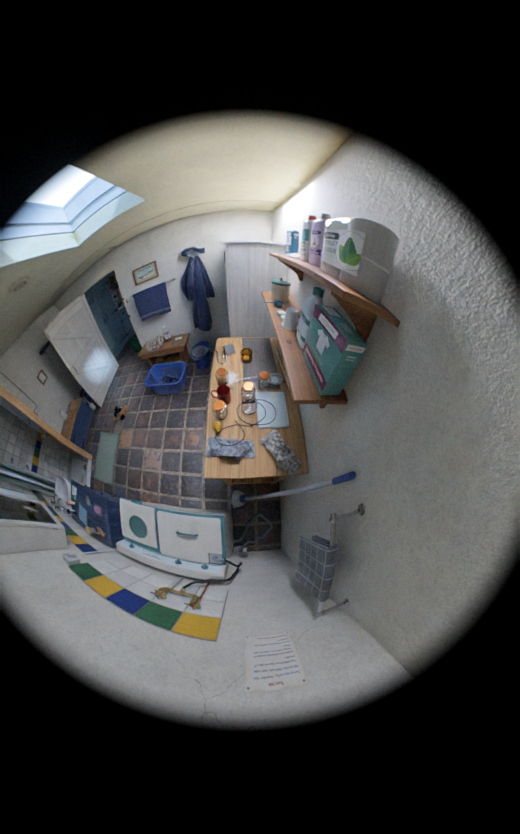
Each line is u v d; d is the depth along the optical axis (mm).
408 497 167
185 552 691
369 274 122
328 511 563
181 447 1795
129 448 1768
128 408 2036
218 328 2081
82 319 1026
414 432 185
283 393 1038
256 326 1280
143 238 501
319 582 253
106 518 655
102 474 1558
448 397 77
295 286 750
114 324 2182
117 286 1799
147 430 1884
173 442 1818
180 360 2211
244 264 741
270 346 1268
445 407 88
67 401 1519
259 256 671
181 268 1138
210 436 932
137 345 2479
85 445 1717
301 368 534
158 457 1732
